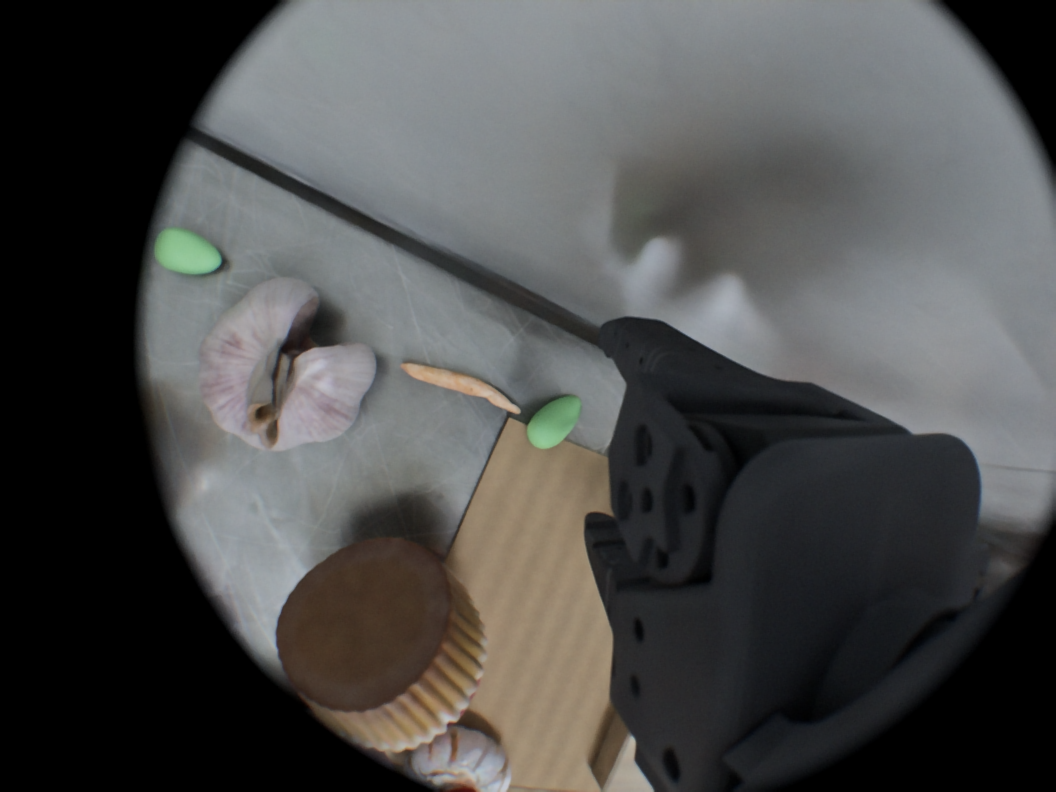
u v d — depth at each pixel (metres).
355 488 0.155
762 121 0.060
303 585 0.115
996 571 0.338
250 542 0.138
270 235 0.149
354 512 0.154
